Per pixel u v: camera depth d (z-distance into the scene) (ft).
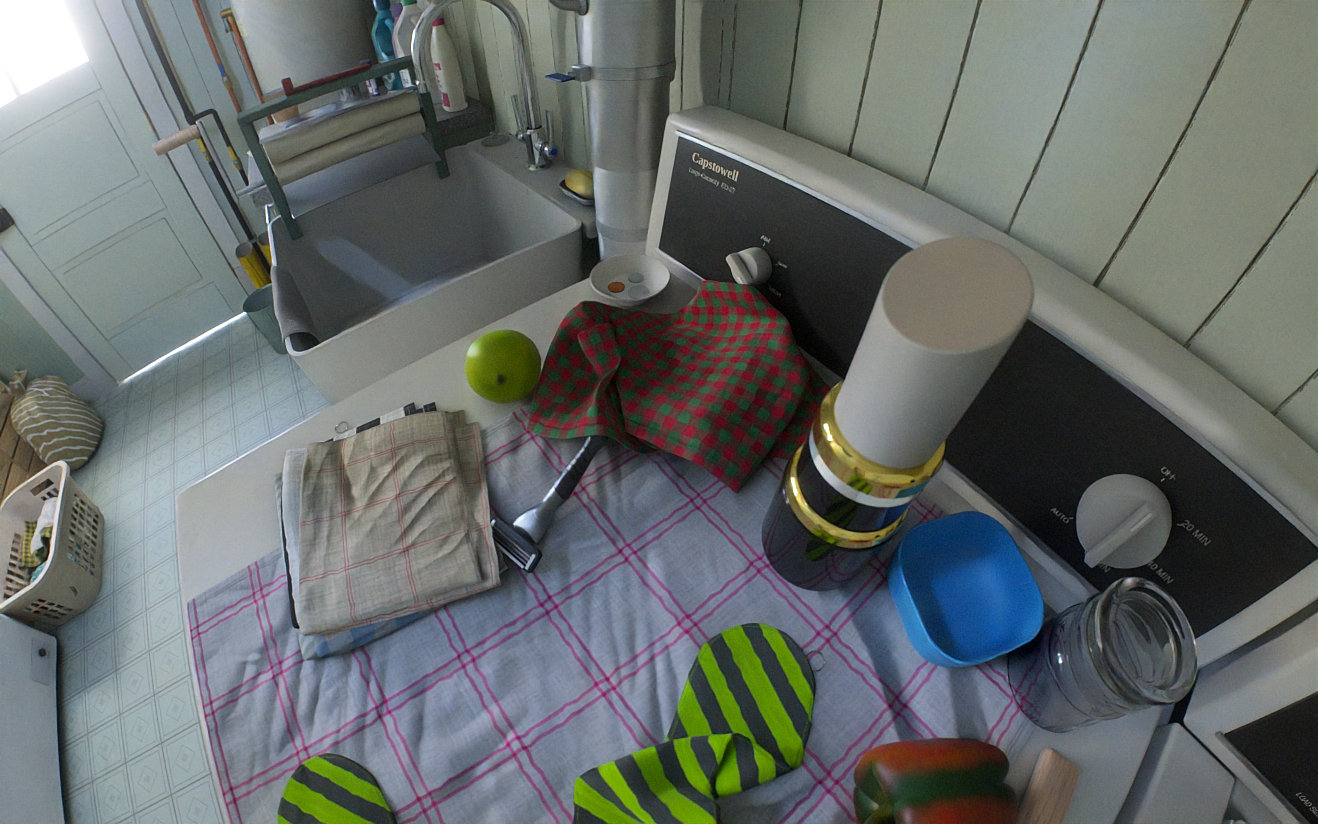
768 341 1.364
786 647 0.945
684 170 1.598
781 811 0.734
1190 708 0.690
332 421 1.396
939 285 0.548
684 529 1.151
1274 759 0.493
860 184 1.185
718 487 1.225
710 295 1.542
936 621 0.940
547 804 0.755
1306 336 0.591
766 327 1.420
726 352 1.413
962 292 0.528
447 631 0.985
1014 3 0.834
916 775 0.602
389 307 3.707
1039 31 0.826
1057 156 0.950
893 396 0.593
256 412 5.339
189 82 4.437
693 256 1.714
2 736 1.922
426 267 3.827
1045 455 0.950
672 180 1.661
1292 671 0.486
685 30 1.729
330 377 2.034
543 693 0.900
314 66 4.264
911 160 1.307
